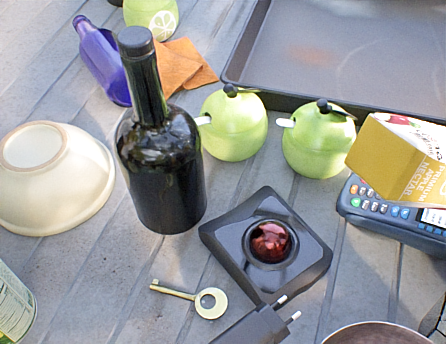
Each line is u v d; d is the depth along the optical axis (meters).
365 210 0.510
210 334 0.455
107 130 0.632
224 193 0.561
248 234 0.490
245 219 0.504
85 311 0.473
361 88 0.667
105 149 0.591
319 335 0.456
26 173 0.497
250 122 0.534
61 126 0.538
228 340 0.367
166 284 0.489
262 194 0.529
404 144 0.361
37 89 0.688
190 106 0.657
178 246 0.517
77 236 0.528
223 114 0.531
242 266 0.469
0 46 0.755
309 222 0.533
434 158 0.359
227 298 0.478
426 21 0.765
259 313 0.394
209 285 0.488
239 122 0.530
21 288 0.446
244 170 0.587
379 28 0.756
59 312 0.477
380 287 0.482
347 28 0.758
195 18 0.792
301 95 0.594
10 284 0.421
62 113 0.654
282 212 0.509
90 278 0.496
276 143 0.610
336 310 0.468
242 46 0.680
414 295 0.476
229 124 0.530
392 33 0.747
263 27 0.765
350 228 0.527
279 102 0.625
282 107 0.632
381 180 0.377
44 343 0.457
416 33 0.746
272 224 0.469
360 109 0.592
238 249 0.482
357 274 0.492
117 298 0.481
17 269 0.504
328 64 0.702
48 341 0.455
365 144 0.397
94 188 0.536
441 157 0.363
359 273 0.492
